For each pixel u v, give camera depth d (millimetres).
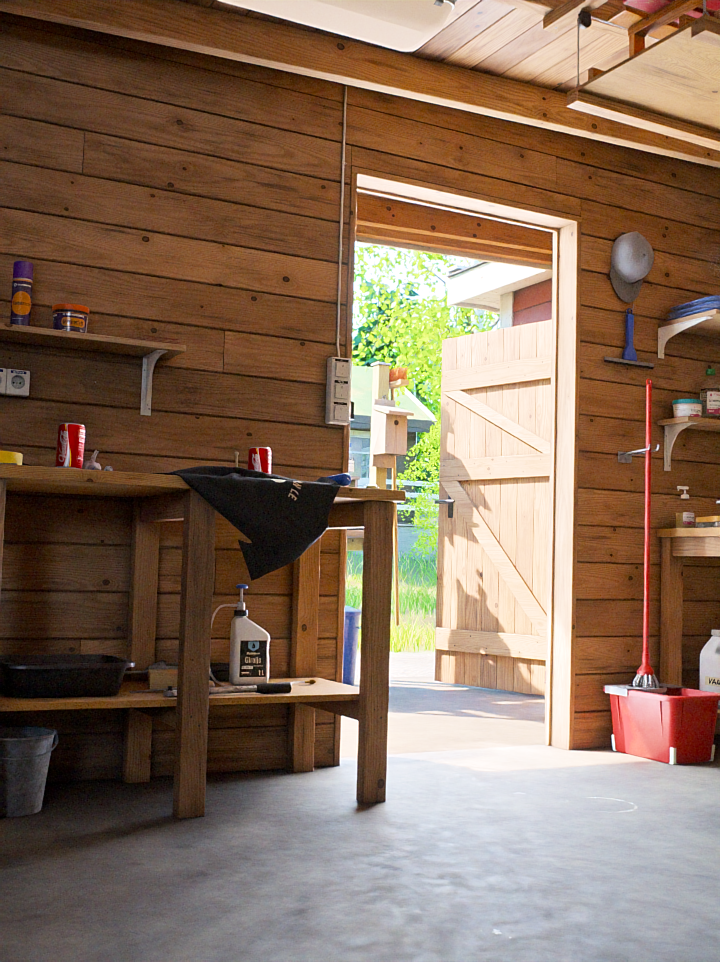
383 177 3787
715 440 4477
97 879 2238
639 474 4275
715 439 4477
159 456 3383
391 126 3820
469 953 1871
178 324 3432
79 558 3243
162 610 3353
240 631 3216
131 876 2268
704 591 4408
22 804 2760
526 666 5783
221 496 2846
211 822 2767
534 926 2023
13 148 3207
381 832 2718
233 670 3211
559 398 4215
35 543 3194
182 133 3456
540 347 5859
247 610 3245
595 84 2814
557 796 3210
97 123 3328
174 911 2050
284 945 1885
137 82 3394
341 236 3695
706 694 3947
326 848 2548
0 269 3173
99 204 3320
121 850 2470
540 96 3763
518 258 5569
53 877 2240
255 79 3584
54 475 2665
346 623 5913
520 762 3767
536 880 2328
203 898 2136
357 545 6101
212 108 3508
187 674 2825
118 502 3305
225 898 2141
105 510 3286
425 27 2711
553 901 2181
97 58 3338
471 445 6184
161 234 3411
